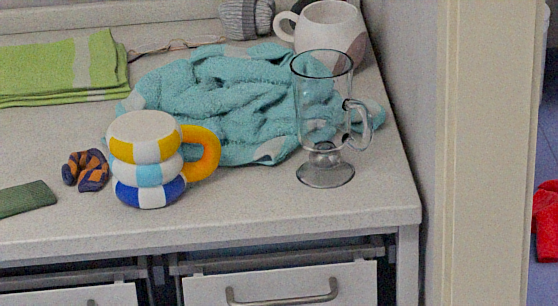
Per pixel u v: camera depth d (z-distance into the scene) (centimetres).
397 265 186.0
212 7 217.1
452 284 166.2
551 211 331.1
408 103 187.5
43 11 214.2
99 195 180.3
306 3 209.2
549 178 349.4
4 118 196.0
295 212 176.3
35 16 214.4
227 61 187.8
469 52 149.0
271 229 176.2
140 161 172.9
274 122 186.8
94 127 193.5
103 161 182.7
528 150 157.6
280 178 182.5
